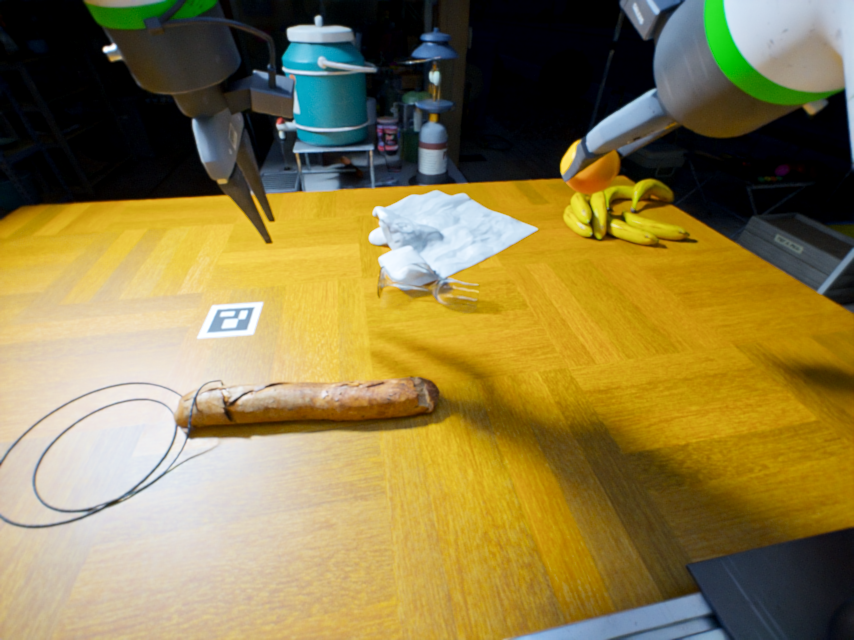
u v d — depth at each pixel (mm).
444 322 658
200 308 676
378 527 398
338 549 382
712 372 578
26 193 2465
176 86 346
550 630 303
